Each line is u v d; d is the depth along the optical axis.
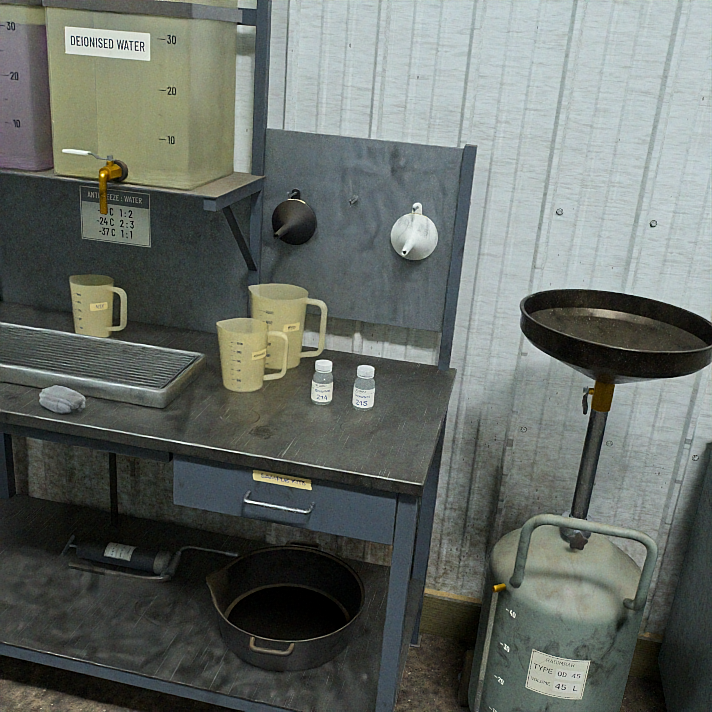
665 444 2.222
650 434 2.221
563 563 1.857
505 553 1.956
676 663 2.175
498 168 2.074
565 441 2.277
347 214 2.139
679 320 1.839
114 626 2.146
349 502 1.700
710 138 1.946
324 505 1.715
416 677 2.392
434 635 2.568
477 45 1.970
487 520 2.416
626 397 2.201
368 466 1.683
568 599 1.813
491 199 2.100
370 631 2.203
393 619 1.780
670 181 1.997
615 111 1.971
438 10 1.980
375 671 2.065
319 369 1.918
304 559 2.345
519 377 2.227
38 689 2.241
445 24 1.984
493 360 2.243
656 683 2.443
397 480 1.641
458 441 2.347
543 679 1.864
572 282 2.129
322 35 2.054
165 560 2.330
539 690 1.877
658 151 1.963
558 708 1.881
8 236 2.387
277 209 2.151
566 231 2.090
